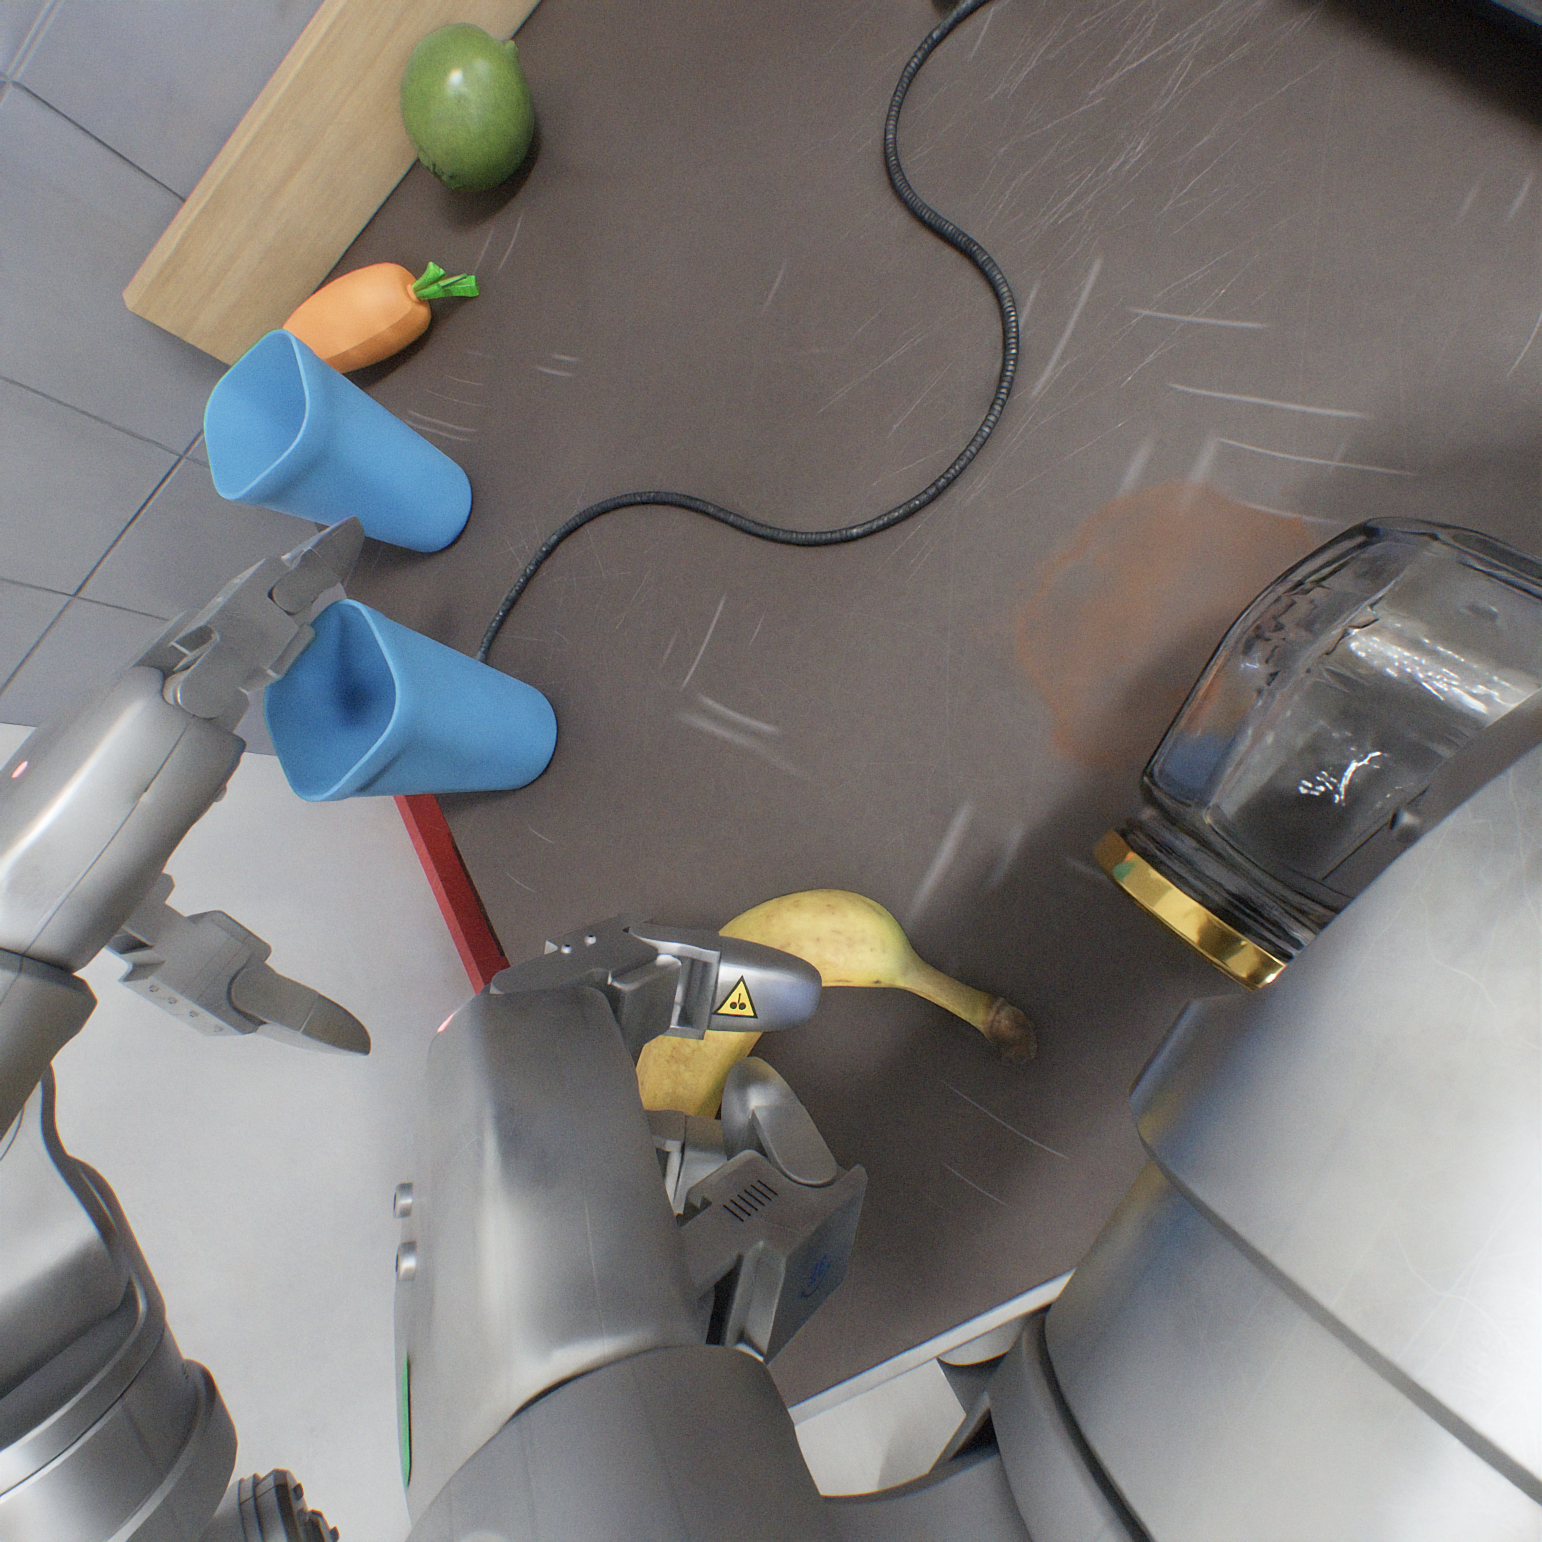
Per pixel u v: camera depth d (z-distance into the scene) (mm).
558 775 355
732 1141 195
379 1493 515
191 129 411
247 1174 571
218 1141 570
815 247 332
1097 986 250
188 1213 529
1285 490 245
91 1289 195
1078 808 259
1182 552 256
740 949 216
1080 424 275
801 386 326
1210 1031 95
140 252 441
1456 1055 71
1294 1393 73
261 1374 506
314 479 325
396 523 370
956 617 285
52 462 503
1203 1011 100
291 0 392
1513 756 92
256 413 351
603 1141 133
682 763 328
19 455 490
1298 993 83
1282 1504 70
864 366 315
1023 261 292
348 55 405
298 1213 581
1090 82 289
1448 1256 67
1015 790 269
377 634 270
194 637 243
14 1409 199
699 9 378
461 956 820
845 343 320
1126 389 270
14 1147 192
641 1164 133
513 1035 149
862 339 317
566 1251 117
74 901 204
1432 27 244
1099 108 287
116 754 209
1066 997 254
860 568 304
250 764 809
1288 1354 74
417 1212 142
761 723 314
